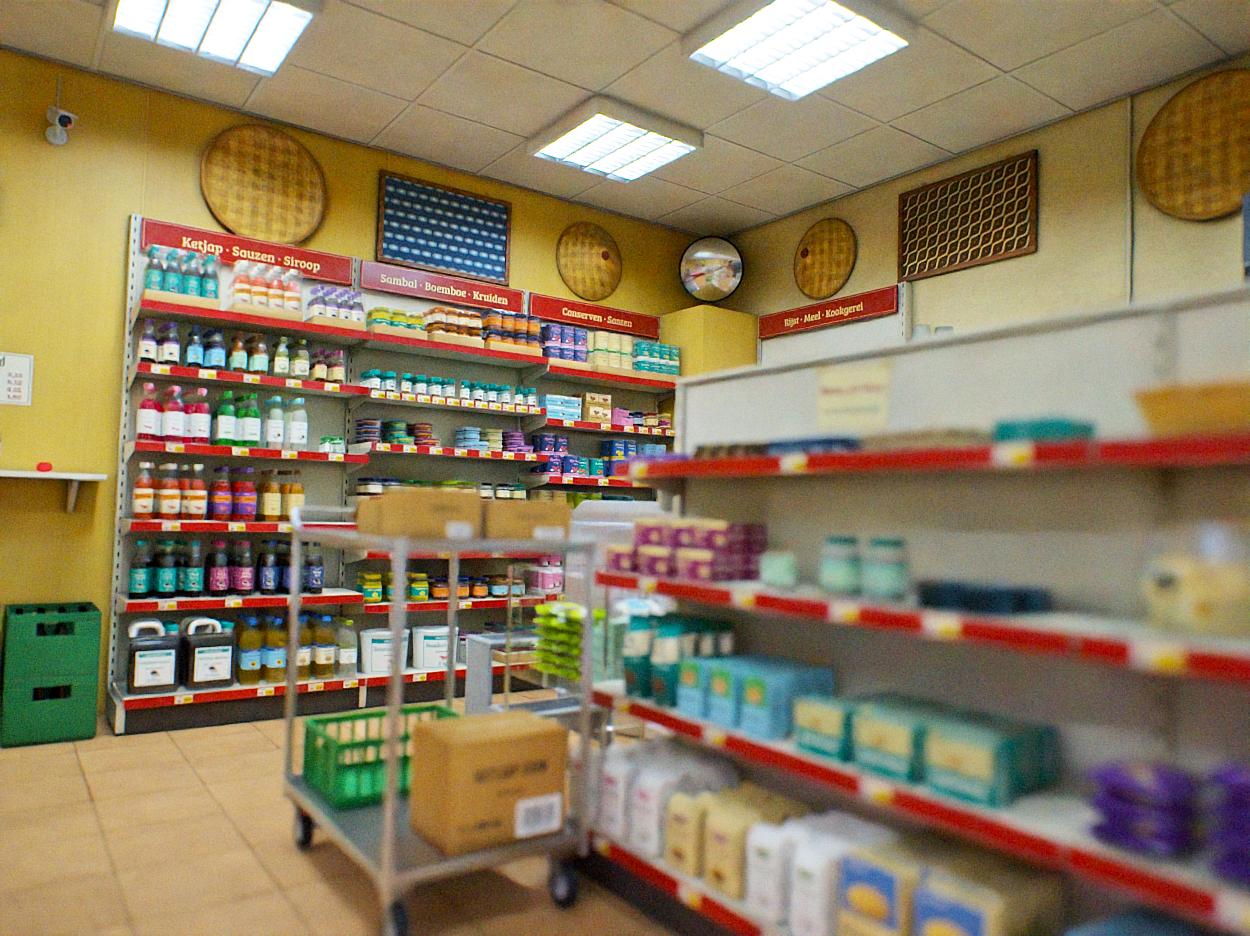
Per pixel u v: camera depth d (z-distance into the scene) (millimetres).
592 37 3385
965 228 4316
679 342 5319
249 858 2285
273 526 3796
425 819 2010
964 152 4333
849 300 4792
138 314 3736
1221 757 1390
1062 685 1600
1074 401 1606
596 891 2144
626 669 2187
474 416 4733
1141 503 1504
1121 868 1205
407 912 1811
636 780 2054
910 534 1880
